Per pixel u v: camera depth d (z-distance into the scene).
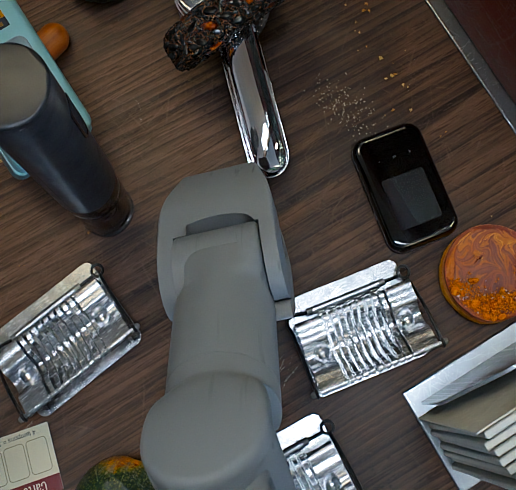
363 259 0.614
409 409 0.587
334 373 0.557
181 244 0.455
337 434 0.584
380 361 0.594
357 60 0.652
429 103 0.643
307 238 0.618
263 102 0.586
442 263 0.600
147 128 0.642
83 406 0.592
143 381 0.595
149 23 0.664
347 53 0.654
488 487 0.573
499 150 0.632
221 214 0.472
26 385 0.571
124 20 0.665
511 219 0.619
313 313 0.594
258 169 0.506
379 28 0.659
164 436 0.328
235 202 0.476
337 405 0.589
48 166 0.432
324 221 0.621
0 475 0.581
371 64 0.651
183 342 0.387
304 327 0.571
